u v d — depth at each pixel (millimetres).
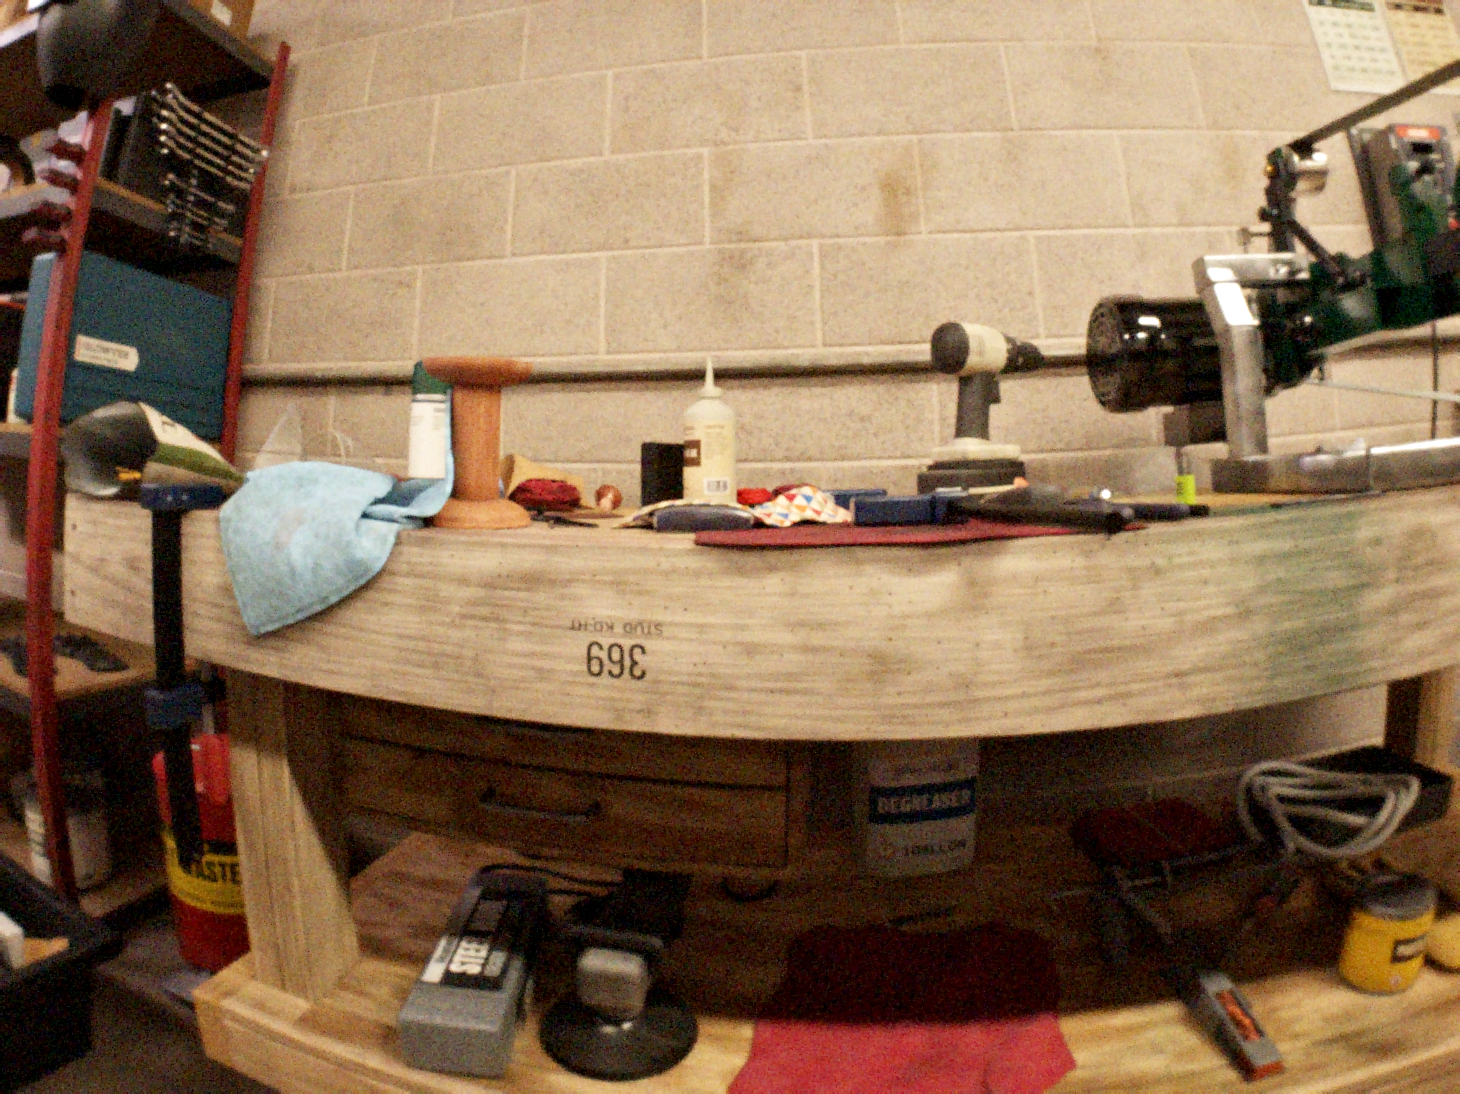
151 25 1160
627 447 1366
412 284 1523
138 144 1241
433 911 728
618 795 578
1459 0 1168
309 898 558
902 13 1430
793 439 1311
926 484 824
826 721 466
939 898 754
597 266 1447
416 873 815
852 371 1314
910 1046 490
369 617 543
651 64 1517
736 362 1328
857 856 848
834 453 1292
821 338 1339
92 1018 690
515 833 587
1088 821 839
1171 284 1224
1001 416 1246
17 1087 488
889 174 1371
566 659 509
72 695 991
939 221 1334
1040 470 1215
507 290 1475
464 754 623
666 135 1474
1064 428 1219
